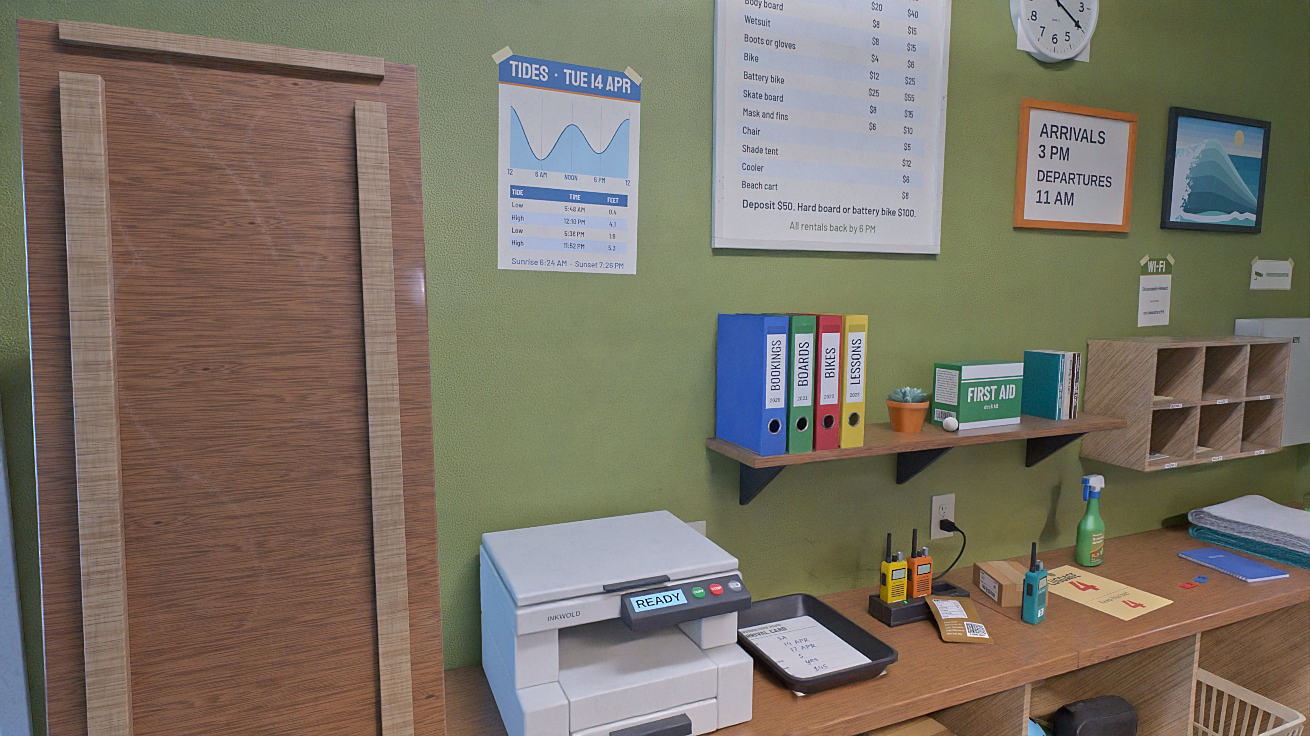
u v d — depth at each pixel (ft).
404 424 3.331
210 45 3.017
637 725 4.012
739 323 5.160
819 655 5.106
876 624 5.634
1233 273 8.010
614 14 4.950
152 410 2.949
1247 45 7.695
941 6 6.008
